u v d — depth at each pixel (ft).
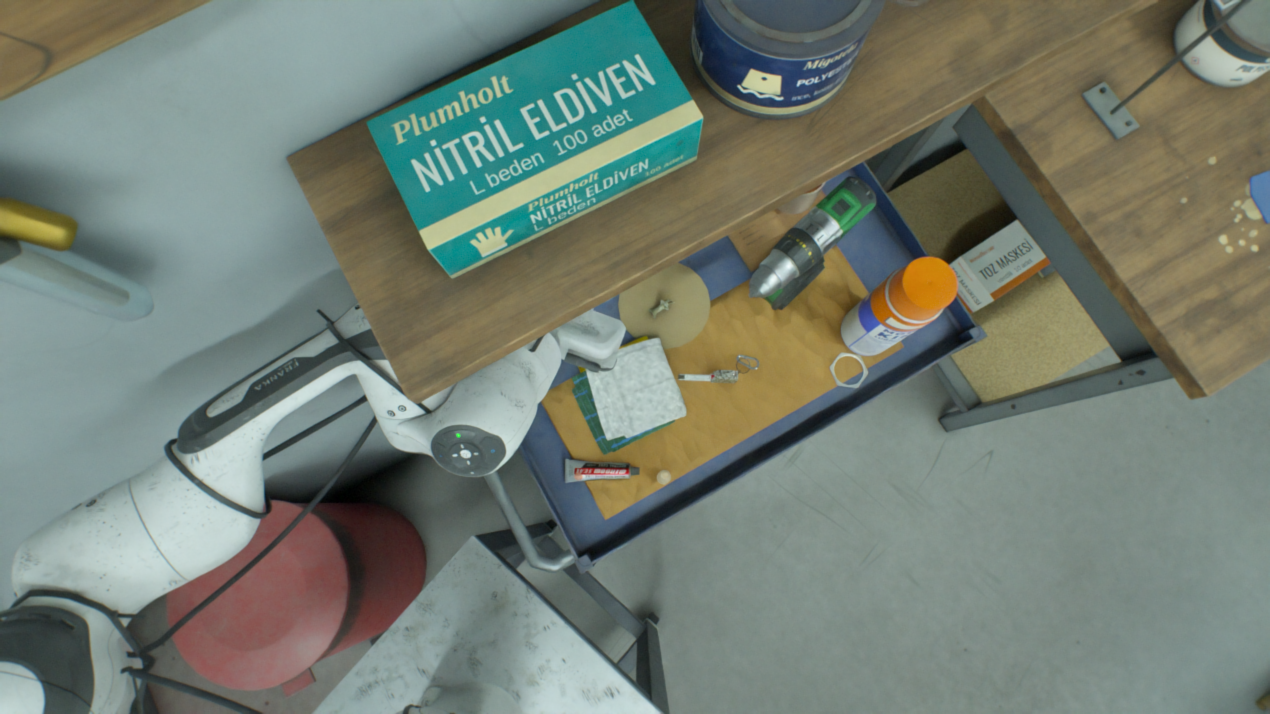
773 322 3.618
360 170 1.954
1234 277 3.314
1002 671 5.656
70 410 2.563
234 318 2.588
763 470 5.994
